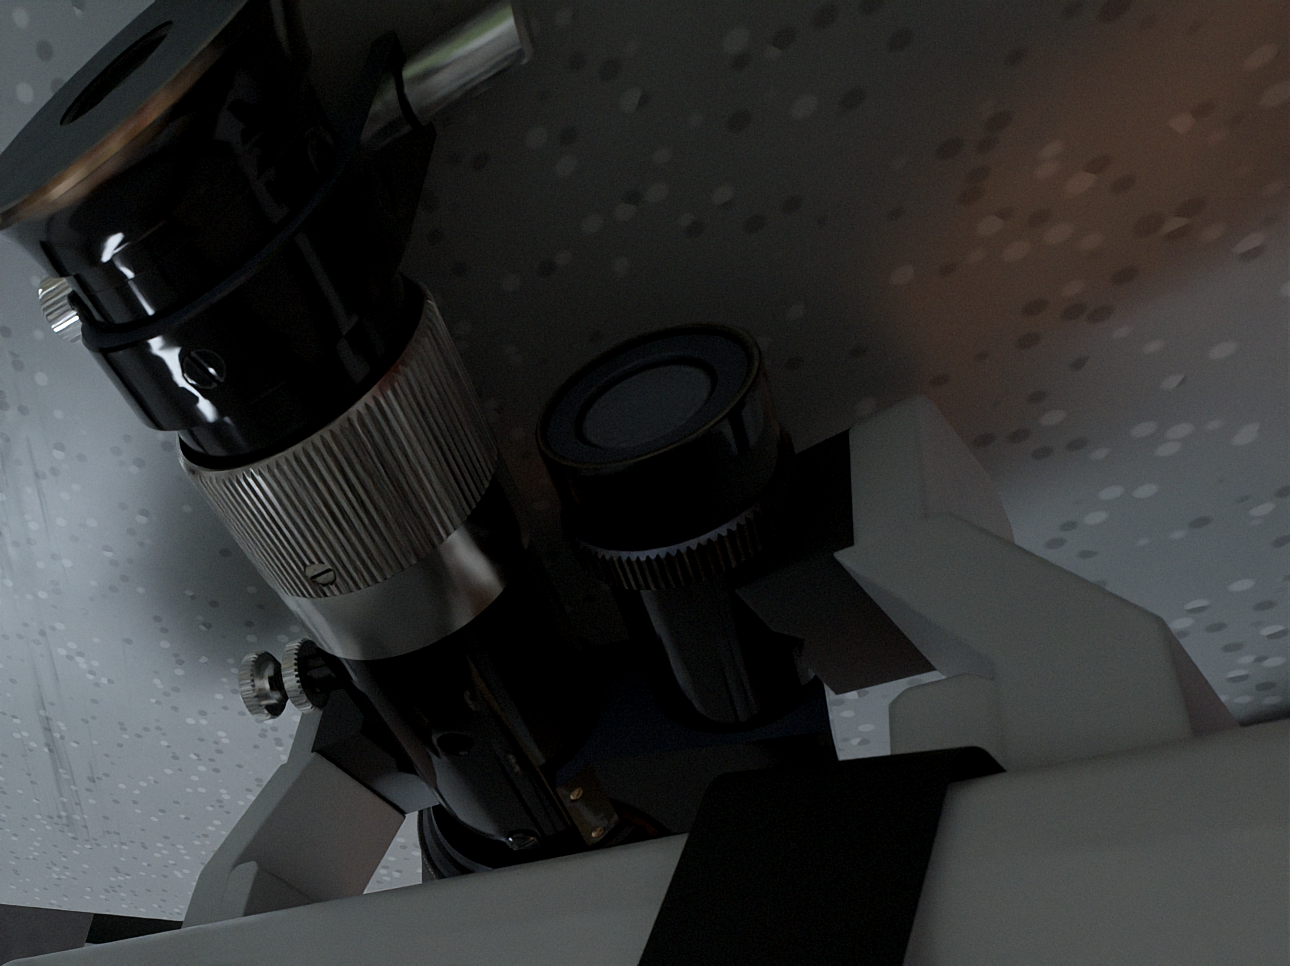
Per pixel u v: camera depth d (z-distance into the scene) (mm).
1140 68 69
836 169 79
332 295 70
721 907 57
